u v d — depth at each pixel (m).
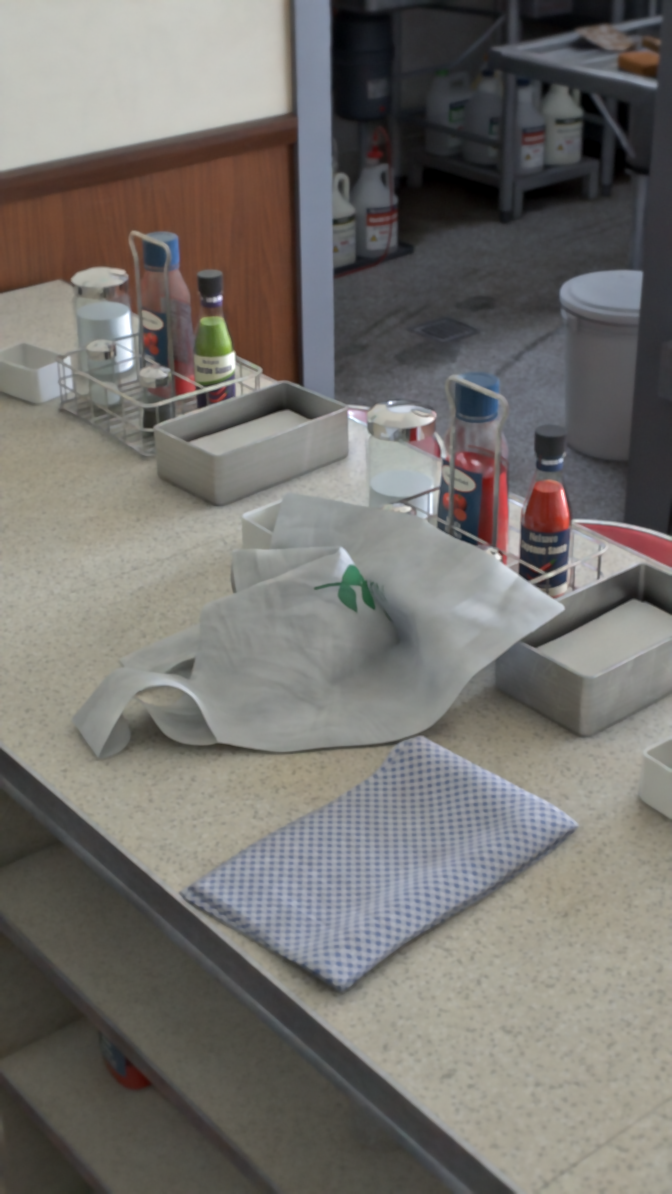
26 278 2.492
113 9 2.420
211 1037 1.536
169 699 1.518
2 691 1.532
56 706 1.509
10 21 2.330
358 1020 1.165
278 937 1.229
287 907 1.259
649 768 1.356
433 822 1.348
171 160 2.557
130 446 1.973
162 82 2.514
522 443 4.214
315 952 1.204
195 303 2.699
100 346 2.024
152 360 2.074
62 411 2.081
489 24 6.290
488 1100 1.101
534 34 6.448
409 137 6.235
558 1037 1.149
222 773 1.419
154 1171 1.714
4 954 1.798
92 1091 1.809
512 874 1.298
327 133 2.723
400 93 5.992
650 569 1.600
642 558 1.739
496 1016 1.167
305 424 1.891
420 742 1.412
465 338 4.840
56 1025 1.886
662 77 3.356
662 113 3.384
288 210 2.747
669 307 3.527
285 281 2.797
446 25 6.165
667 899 1.273
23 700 1.518
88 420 2.037
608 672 1.441
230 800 1.386
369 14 5.169
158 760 1.436
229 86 2.590
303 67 2.647
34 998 1.849
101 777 1.415
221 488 1.839
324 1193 1.382
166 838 1.343
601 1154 1.061
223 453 1.824
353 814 1.356
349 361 4.697
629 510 3.803
